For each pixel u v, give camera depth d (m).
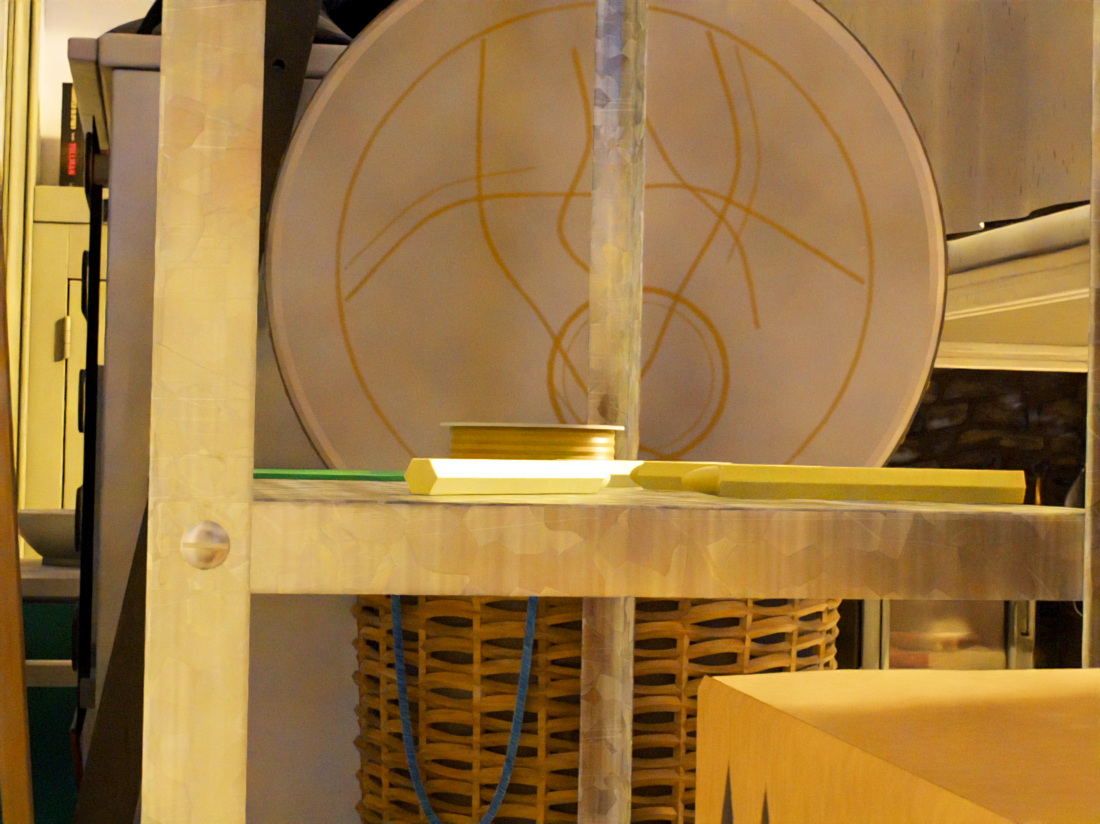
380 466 1.514
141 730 1.657
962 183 1.803
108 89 1.873
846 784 0.348
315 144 1.508
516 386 1.508
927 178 1.492
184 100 0.590
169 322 0.588
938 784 0.313
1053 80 1.601
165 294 0.588
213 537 0.586
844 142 1.493
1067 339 2.852
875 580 0.626
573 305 1.504
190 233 0.590
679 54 1.495
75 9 3.696
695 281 1.500
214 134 0.591
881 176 1.492
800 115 1.493
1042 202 1.615
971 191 1.793
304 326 1.512
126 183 1.756
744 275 1.499
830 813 0.357
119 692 1.657
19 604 1.432
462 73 1.502
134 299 1.756
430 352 1.509
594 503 0.623
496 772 1.407
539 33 1.499
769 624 1.432
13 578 1.419
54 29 3.689
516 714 1.388
